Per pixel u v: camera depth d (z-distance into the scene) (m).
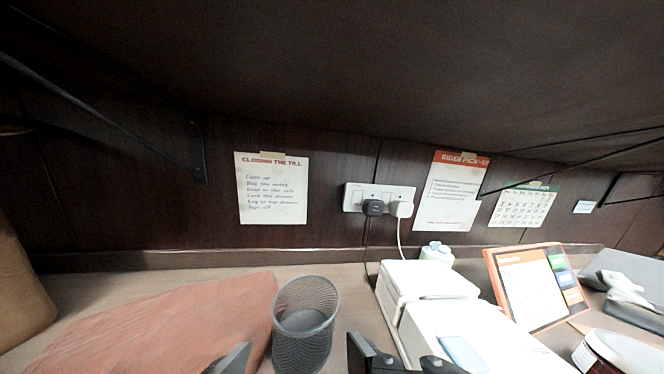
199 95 0.186
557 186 0.424
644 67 0.105
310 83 0.148
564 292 0.239
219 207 0.283
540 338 0.200
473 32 0.090
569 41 0.091
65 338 0.160
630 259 0.316
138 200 0.256
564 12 0.077
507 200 0.405
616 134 0.205
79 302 0.204
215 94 0.181
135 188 0.251
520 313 0.198
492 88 0.136
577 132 0.212
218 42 0.109
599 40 0.089
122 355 0.149
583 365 0.161
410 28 0.090
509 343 0.125
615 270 0.323
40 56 0.137
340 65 0.122
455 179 0.356
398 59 0.113
